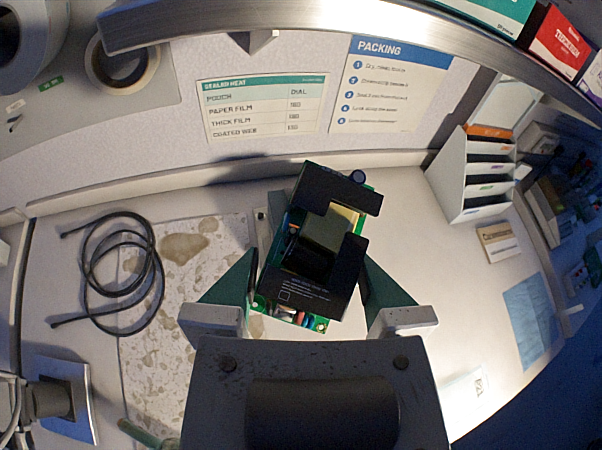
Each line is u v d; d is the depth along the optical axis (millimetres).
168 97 303
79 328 319
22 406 130
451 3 87
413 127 484
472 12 90
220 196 486
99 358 304
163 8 63
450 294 437
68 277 357
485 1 82
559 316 407
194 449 52
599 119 163
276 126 420
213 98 339
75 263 374
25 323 285
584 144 597
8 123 198
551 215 511
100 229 417
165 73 269
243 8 74
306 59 319
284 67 324
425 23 88
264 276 128
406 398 70
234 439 57
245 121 395
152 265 399
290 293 128
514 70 112
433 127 497
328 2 77
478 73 366
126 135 346
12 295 304
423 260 468
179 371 323
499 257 483
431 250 481
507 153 494
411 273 451
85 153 340
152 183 444
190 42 253
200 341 84
